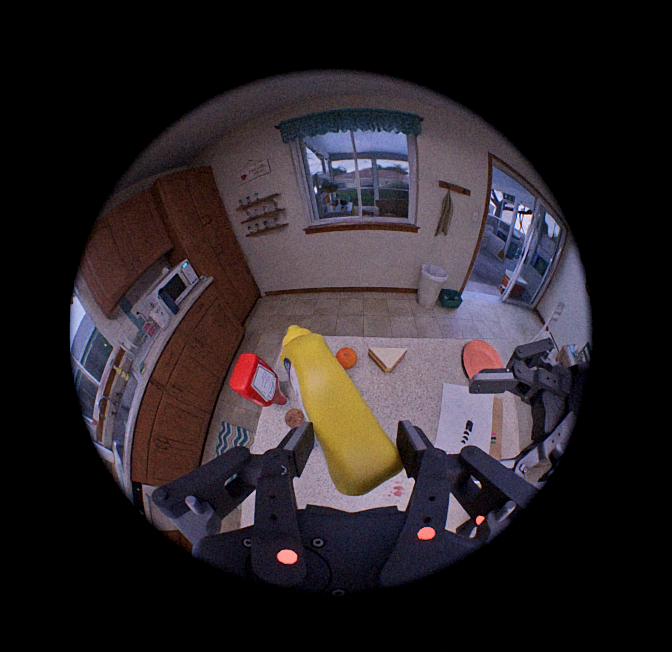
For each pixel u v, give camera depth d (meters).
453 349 0.424
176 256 0.949
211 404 1.163
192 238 0.938
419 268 1.660
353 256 1.713
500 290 1.752
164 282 0.769
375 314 1.800
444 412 0.316
